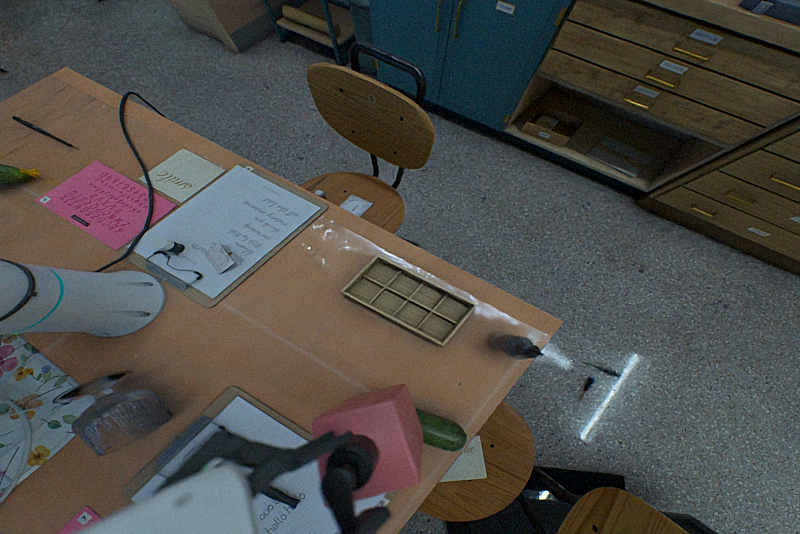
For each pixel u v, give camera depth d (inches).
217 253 17.28
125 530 3.59
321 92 23.14
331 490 5.49
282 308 16.95
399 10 41.65
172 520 3.86
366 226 18.64
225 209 18.68
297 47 64.52
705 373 43.91
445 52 44.15
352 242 18.29
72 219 18.55
